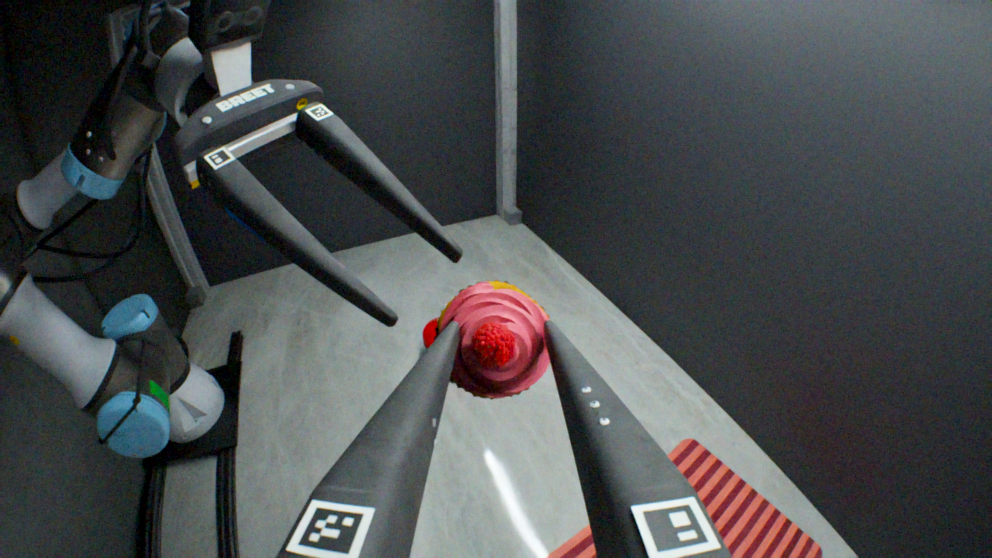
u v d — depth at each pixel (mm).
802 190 326
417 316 714
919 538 187
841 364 314
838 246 299
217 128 169
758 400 441
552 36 653
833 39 229
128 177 889
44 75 549
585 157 686
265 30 582
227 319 709
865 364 284
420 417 98
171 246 680
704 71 395
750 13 302
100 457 784
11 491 348
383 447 82
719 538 51
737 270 441
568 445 487
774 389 413
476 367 172
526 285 786
